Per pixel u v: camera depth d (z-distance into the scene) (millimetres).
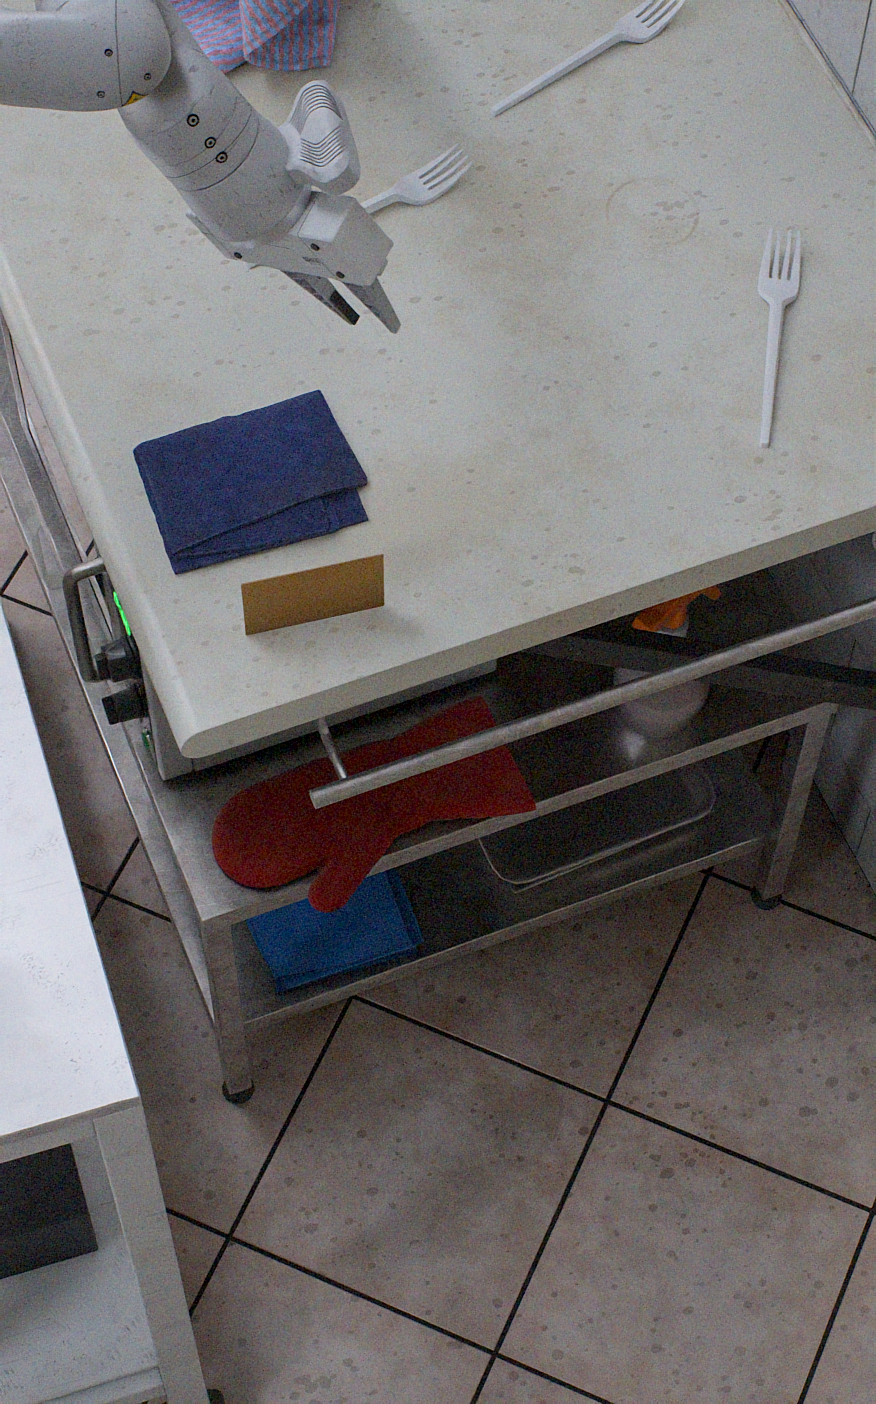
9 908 1992
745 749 3094
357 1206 2800
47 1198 2463
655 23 2418
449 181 2311
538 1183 2817
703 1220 2799
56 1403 2480
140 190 2314
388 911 2808
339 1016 2913
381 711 2588
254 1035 2898
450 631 2086
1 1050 1933
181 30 1618
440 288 2263
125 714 2466
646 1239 2787
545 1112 2858
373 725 2580
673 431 2190
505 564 2119
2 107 2361
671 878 2884
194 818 2524
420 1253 2775
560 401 2204
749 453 2180
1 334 2819
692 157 2344
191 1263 2765
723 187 2327
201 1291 2752
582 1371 2714
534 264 2279
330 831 2506
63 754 3075
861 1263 2778
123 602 2109
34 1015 1948
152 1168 2036
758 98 2382
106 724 2946
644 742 2576
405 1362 2716
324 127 1667
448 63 2397
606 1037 2905
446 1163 2827
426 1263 2770
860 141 2357
